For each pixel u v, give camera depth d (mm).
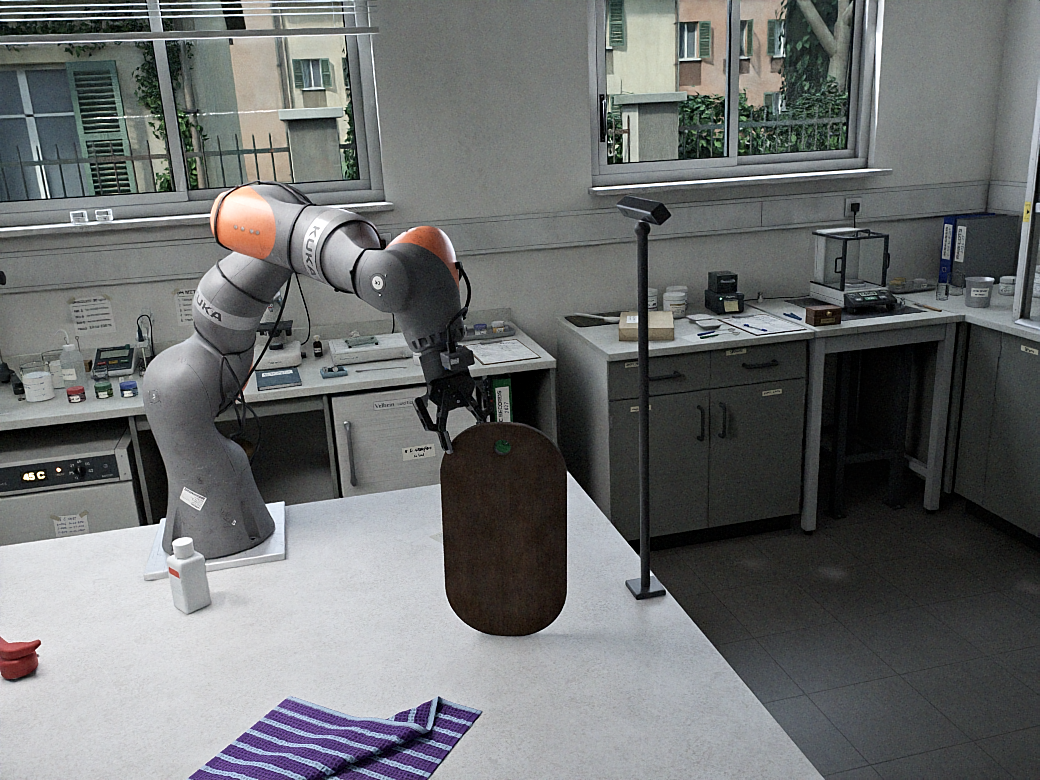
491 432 1466
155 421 1814
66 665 1557
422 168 3694
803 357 3554
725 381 3497
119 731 1376
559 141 3803
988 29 4149
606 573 1778
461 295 3880
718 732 1308
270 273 1731
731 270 4162
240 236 1581
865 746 2522
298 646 1579
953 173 4310
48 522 3008
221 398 1845
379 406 3179
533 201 3845
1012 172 4230
